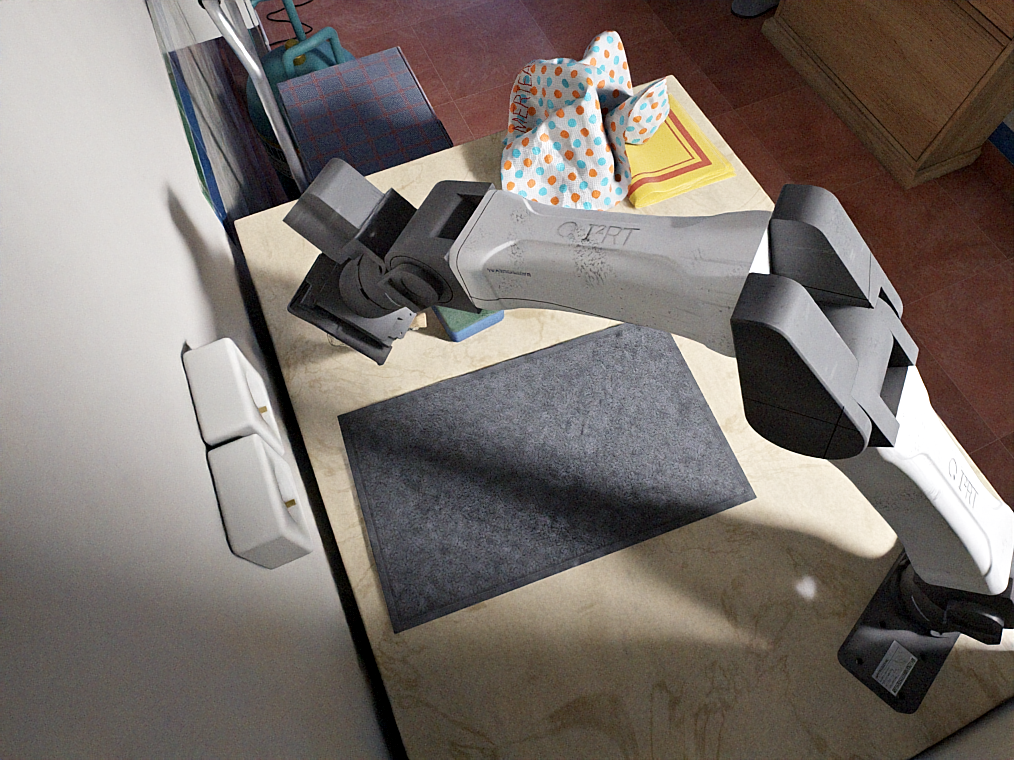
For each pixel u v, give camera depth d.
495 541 0.605
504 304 0.425
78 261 0.311
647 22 2.251
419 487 0.627
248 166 1.459
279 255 0.750
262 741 0.302
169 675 0.242
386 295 0.502
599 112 0.717
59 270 0.286
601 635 0.573
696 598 0.586
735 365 0.686
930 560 0.453
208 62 1.480
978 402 1.630
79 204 0.341
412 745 0.537
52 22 0.417
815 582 0.591
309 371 0.686
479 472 0.633
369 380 0.681
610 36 0.785
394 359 0.691
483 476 0.631
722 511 0.619
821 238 0.320
